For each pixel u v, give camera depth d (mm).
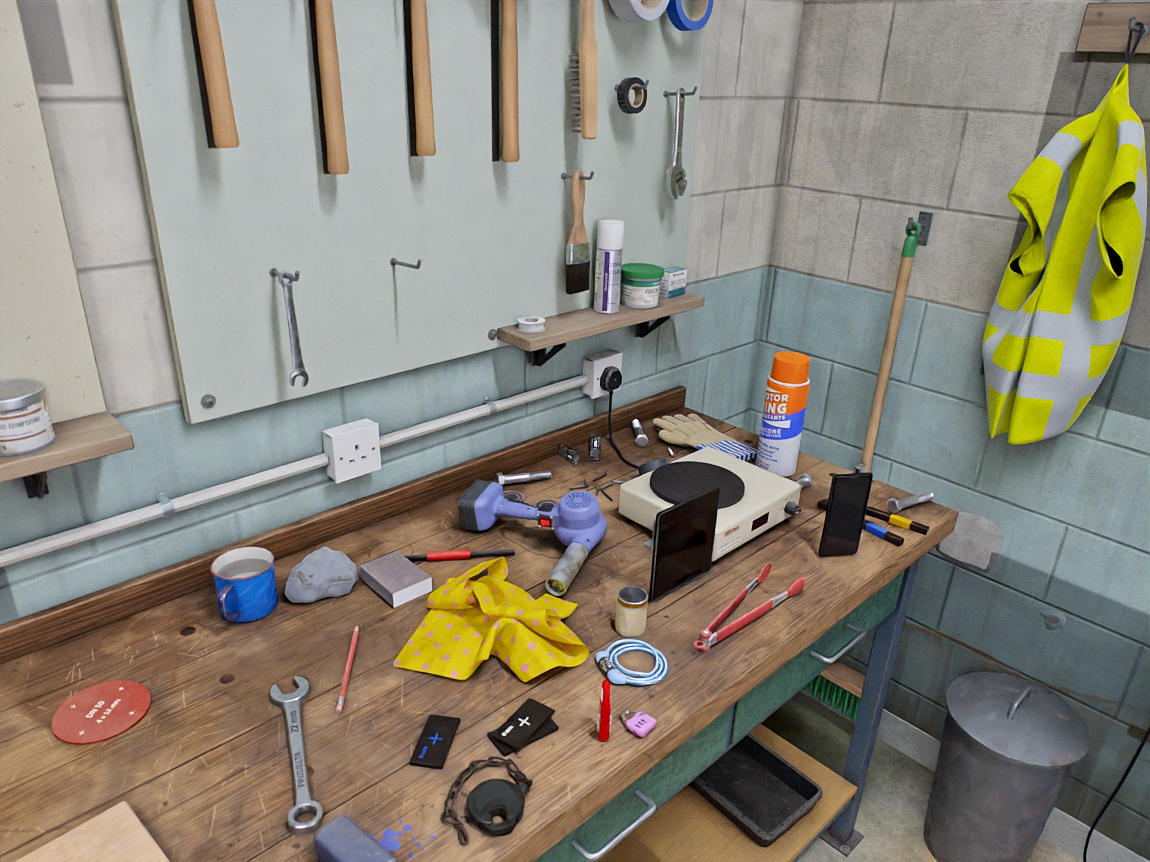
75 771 954
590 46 1392
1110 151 1436
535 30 1377
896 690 2194
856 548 1433
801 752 1961
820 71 1892
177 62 1026
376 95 1220
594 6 1376
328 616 1232
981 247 1742
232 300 1170
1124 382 1618
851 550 1432
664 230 1768
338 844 834
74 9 953
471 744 1013
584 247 1545
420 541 1430
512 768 981
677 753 1186
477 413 1562
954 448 1902
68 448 995
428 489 1541
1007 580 1894
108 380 1109
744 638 1219
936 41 1698
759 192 1996
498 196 1434
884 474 2049
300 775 948
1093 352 1544
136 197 1061
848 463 2114
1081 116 1552
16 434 964
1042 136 1606
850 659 2275
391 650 1167
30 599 1130
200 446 1228
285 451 1329
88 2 960
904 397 1956
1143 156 1441
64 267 1013
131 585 1203
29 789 929
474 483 1473
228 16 1049
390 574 1290
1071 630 1820
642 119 1616
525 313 1567
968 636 2002
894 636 1699
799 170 1995
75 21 957
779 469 1690
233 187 1121
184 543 1260
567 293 1563
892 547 1467
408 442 1497
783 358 1623
